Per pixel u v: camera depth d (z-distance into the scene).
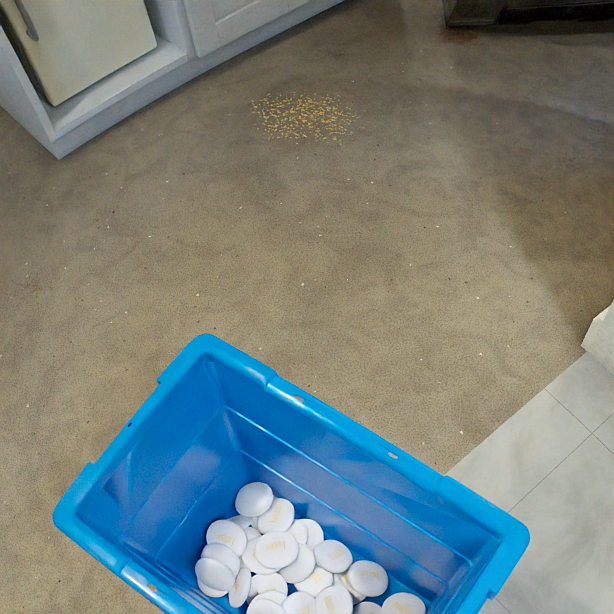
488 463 1.051
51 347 1.095
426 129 1.239
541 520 1.031
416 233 1.160
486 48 1.326
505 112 1.262
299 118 1.243
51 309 1.116
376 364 1.089
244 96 1.265
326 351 1.093
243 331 1.102
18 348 1.096
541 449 1.059
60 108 1.149
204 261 1.139
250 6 1.179
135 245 1.151
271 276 1.131
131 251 1.147
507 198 1.190
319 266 1.137
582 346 1.106
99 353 1.091
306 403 0.746
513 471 1.049
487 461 1.052
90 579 0.997
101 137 1.235
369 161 1.209
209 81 1.281
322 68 1.293
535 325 1.115
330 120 1.242
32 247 1.156
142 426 0.734
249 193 1.183
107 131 1.240
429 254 1.148
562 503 1.038
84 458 1.044
